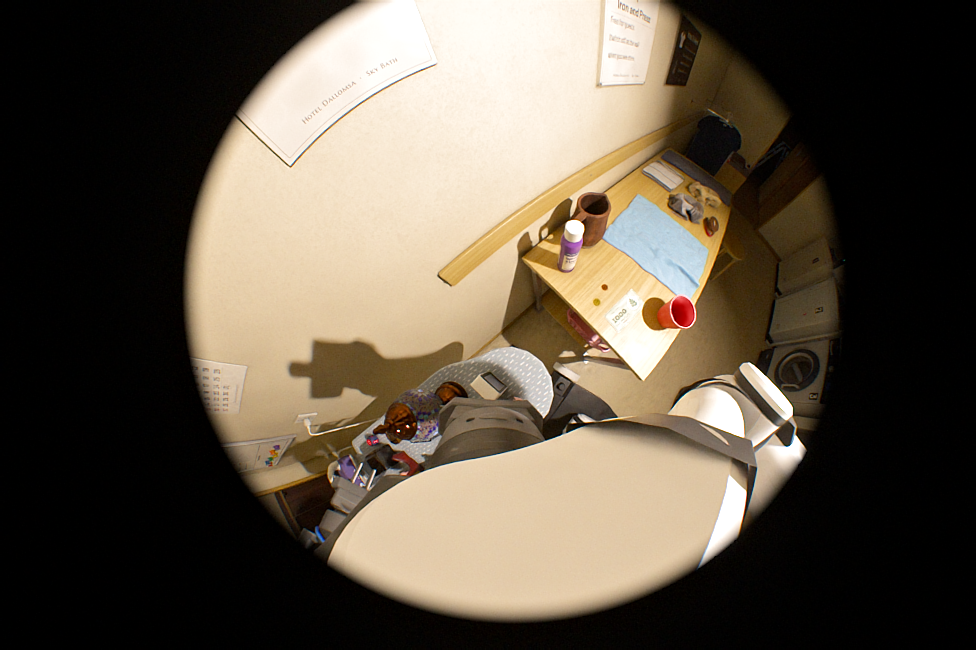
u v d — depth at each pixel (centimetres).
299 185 10.4
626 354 47.3
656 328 47.9
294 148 7.2
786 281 72.4
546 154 35.1
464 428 8.8
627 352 47.5
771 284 94.1
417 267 36.1
